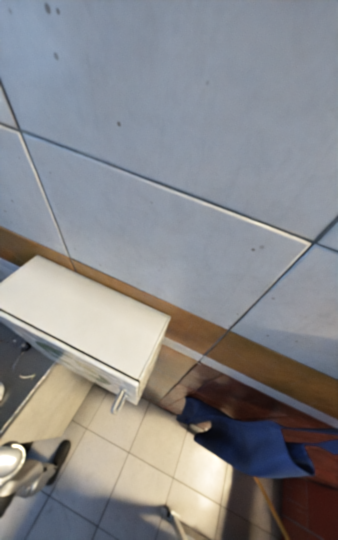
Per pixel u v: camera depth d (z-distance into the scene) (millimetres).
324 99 110
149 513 1171
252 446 511
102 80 144
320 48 99
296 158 133
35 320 322
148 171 181
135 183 195
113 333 330
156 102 141
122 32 122
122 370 298
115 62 134
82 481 1205
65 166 214
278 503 1285
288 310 237
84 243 308
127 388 346
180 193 185
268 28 100
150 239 243
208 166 158
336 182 134
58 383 907
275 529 1213
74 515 1121
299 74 107
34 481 897
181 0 105
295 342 276
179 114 141
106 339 322
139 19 115
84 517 1123
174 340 444
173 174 174
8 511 1093
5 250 458
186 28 111
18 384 722
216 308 292
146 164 177
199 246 220
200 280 261
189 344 427
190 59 119
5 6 136
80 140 185
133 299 375
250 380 438
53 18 130
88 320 336
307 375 327
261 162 142
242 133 135
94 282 384
